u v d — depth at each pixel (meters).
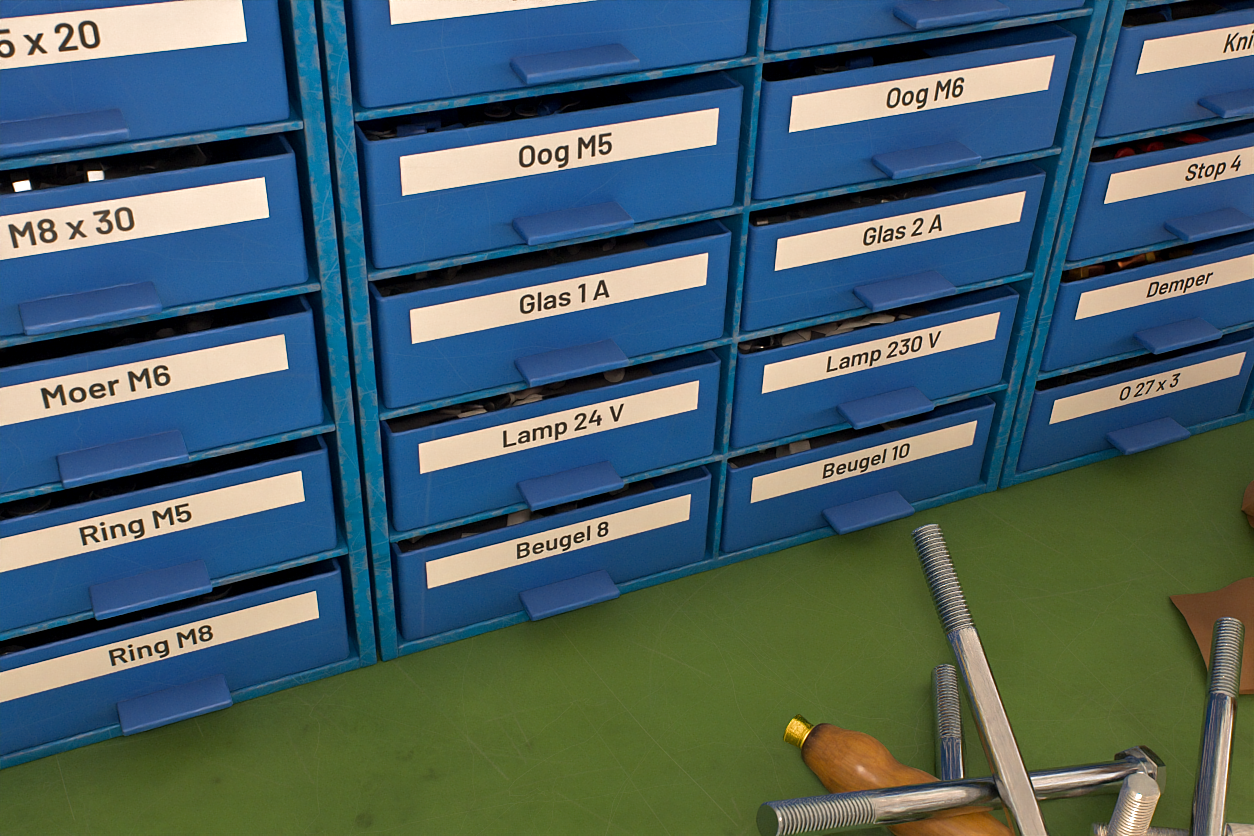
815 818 0.444
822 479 0.646
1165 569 0.659
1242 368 0.733
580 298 0.535
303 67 0.443
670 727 0.571
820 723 0.529
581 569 0.614
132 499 0.503
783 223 0.558
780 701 0.584
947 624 0.511
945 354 0.636
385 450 0.544
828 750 0.517
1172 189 0.638
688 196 0.531
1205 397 0.733
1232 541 0.677
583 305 0.538
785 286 0.575
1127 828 0.488
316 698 0.577
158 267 0.460
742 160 0.536
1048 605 0.637
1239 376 0.735
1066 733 0.576
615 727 0.570
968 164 0.559
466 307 0.516
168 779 0.541
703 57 0.502
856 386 0.623
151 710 0.546
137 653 0.540
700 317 0.565
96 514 0.500
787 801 0.444
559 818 0.532
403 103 0.465
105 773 0.543
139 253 0.455
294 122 0.452
